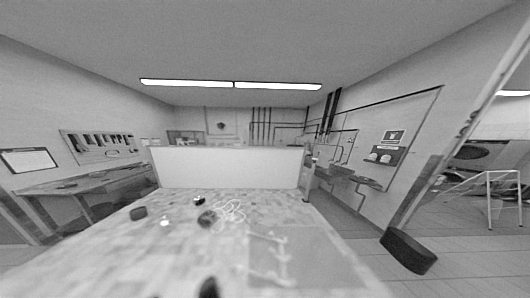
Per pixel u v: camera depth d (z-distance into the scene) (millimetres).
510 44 675
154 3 696
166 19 791
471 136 2464
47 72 1136
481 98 773
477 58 772
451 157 927
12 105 970
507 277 914
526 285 865
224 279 461
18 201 1000
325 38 925
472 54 790
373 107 1418
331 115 2000
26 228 1038
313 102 2592
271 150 1127
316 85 1698
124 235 649
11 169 964
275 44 991
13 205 978
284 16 761
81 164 1361
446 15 743
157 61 1237
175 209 898
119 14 762
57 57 1193
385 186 1284
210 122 3203
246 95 2210
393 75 1224
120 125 1783
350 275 478
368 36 902
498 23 708
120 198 1756
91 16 777
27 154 1033
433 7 699
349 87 1764
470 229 1399
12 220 1002
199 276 470
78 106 1344
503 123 2155
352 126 1705
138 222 758
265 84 1672
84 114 1393
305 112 3149
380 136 1339
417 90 1047
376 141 1380
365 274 484
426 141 990
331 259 540
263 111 3148
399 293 811
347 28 839
